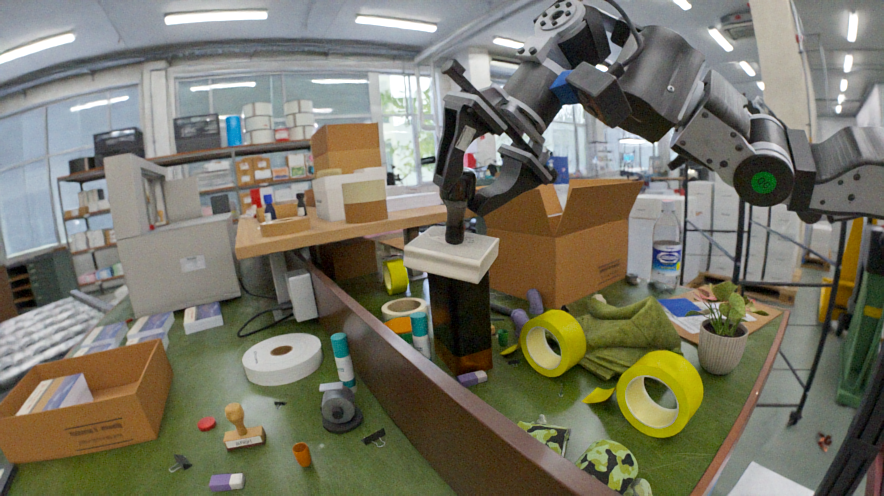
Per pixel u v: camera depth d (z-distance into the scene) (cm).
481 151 754.3
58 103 375.4
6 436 23.7
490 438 24.1
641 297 73.4
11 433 24.4
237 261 128.0
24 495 19.9
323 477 35.1
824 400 109.5
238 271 119.9
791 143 22.3
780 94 243.8
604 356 46.8
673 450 30.5
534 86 27.5
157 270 88.3
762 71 252.8
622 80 25.7
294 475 35.2
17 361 74.1
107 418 34.5
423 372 32.7
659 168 1393.5
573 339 45.9
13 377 65.9
